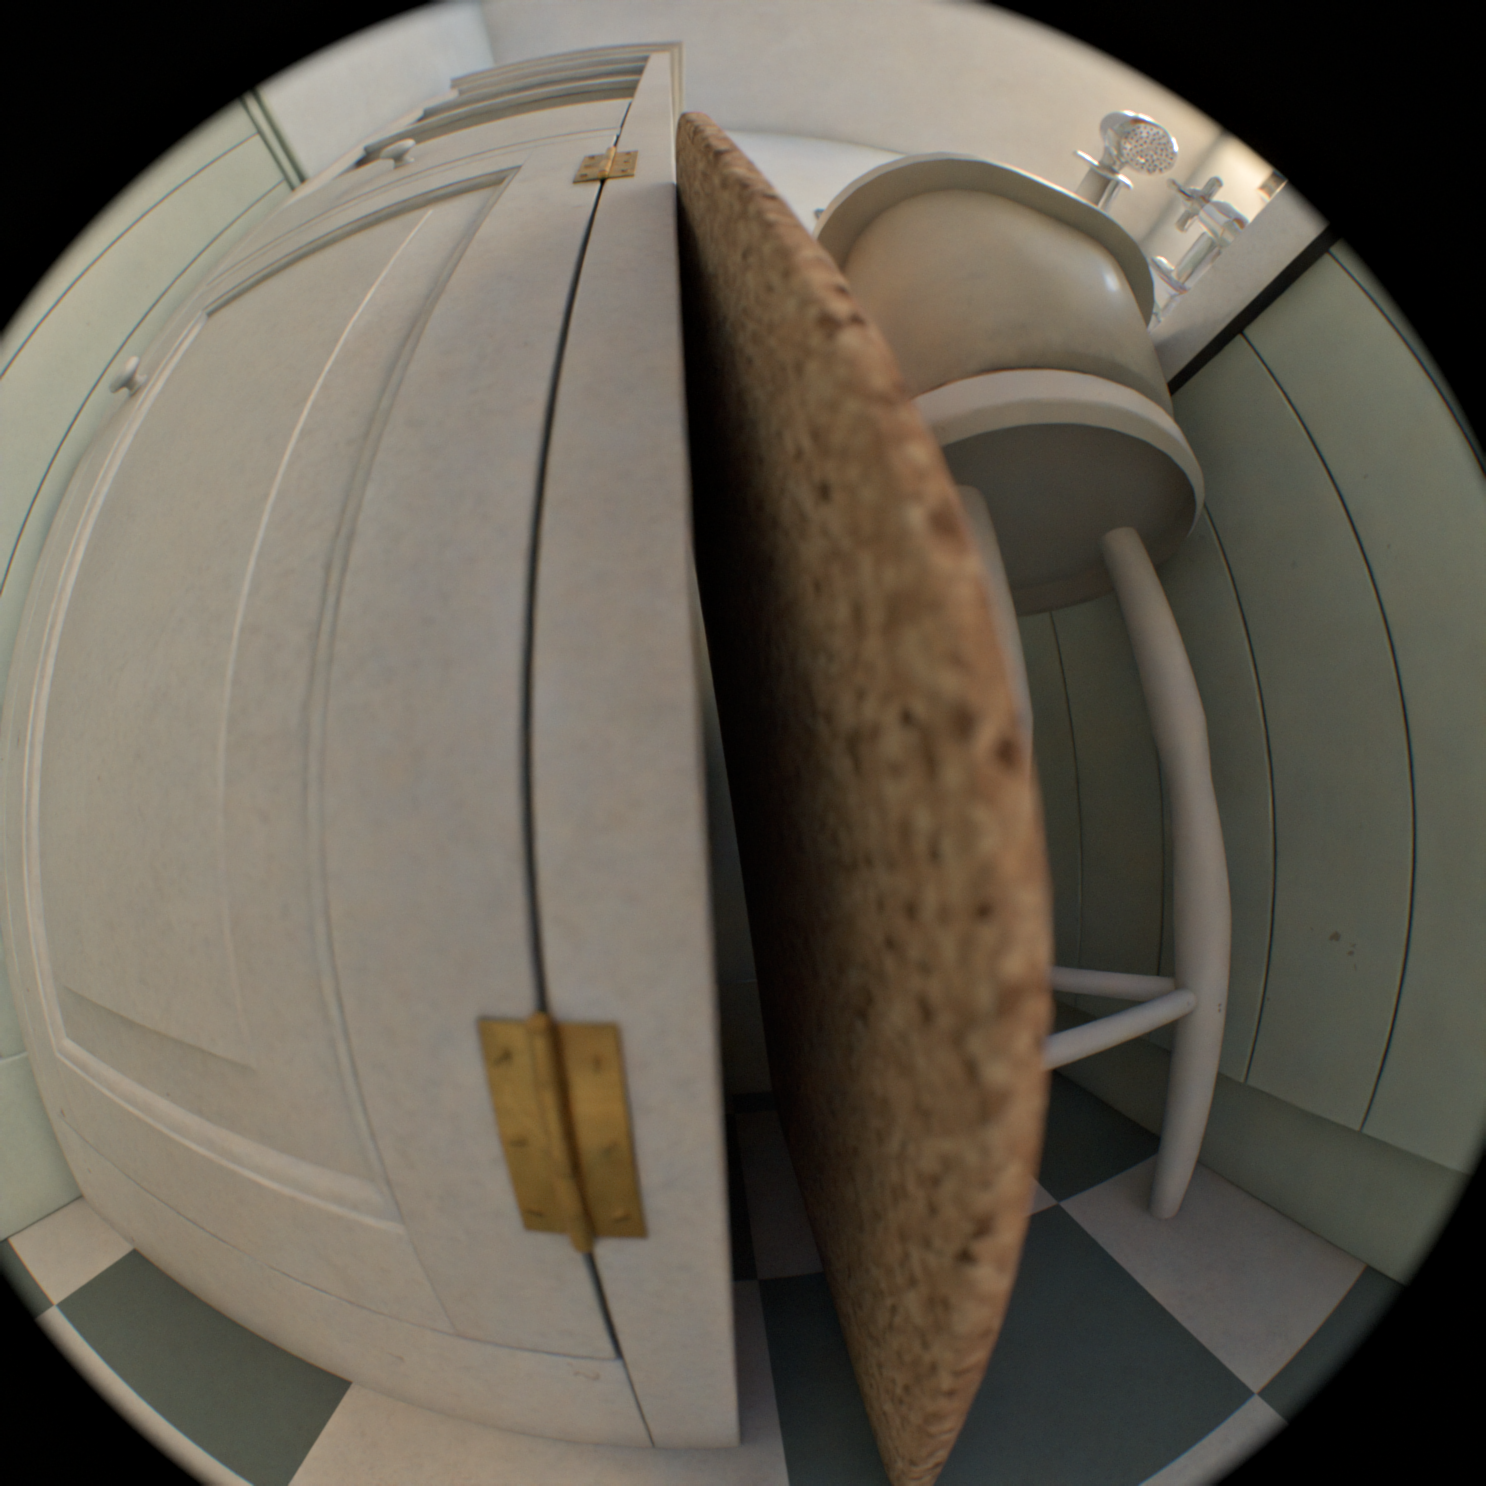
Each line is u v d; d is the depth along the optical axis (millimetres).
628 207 112
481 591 101
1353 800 104
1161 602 177
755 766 239
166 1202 85
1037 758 399
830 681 101
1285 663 140
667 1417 89
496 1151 95
